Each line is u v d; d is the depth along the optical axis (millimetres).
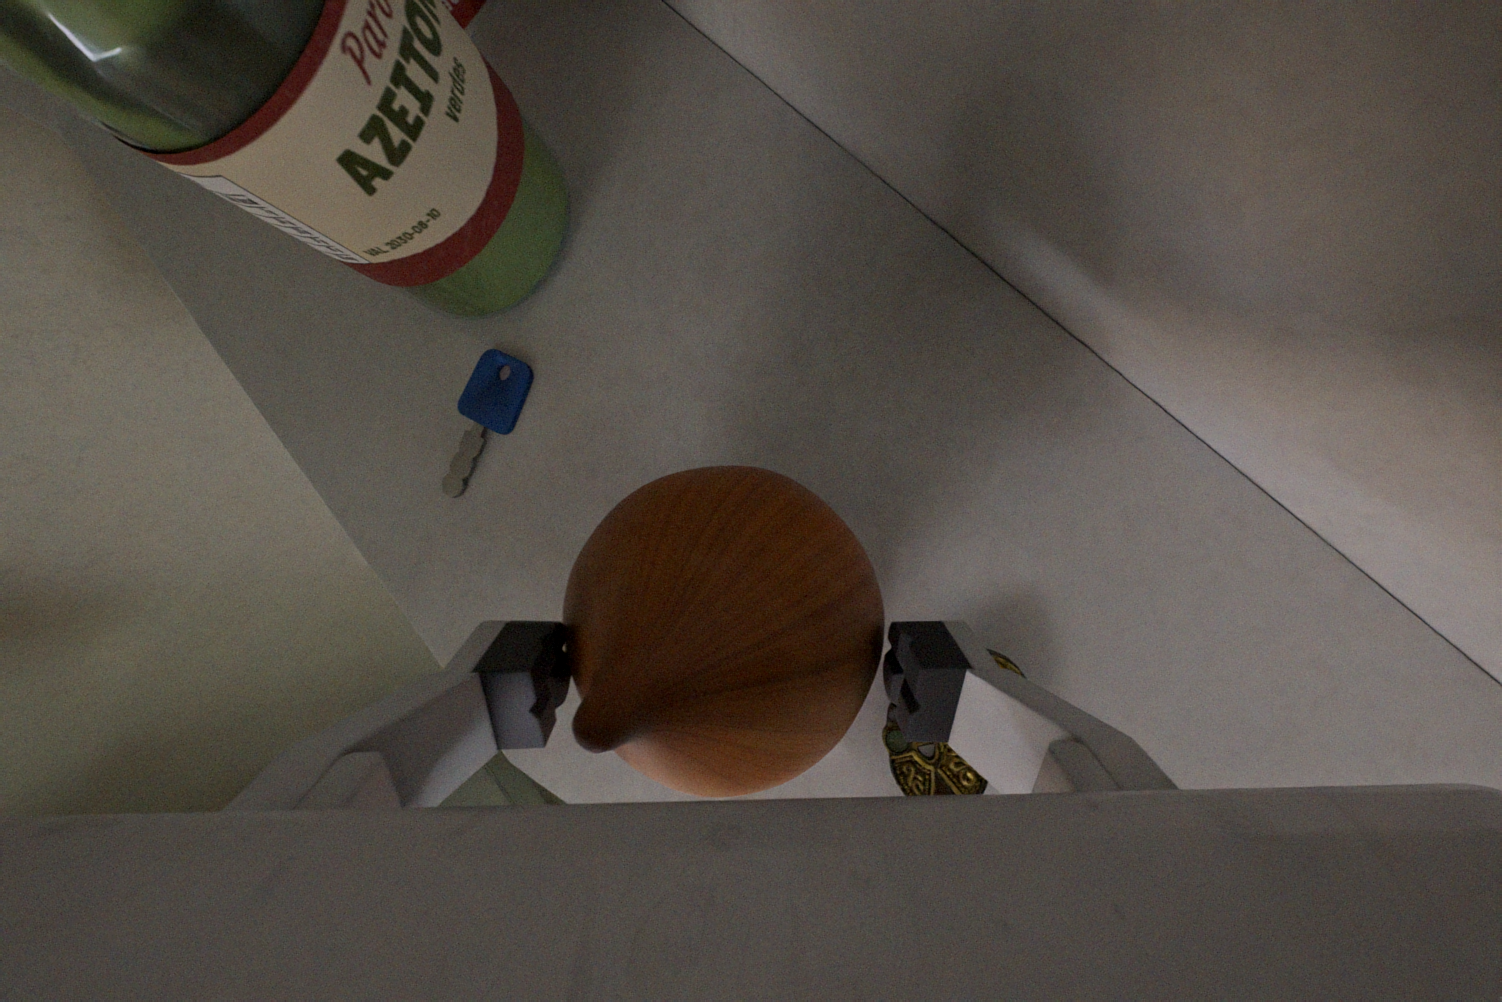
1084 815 53
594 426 162
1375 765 114
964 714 89
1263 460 114
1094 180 94
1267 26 60
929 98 109
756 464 149
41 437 318
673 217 159
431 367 177
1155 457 127
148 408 346
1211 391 111
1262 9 60
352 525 181
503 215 139
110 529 386
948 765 127
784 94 152
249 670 612
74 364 304
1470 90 52
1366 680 115
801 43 128
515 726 87
